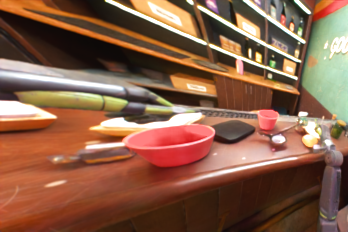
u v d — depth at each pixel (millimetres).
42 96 204
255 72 2126
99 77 239
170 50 1480
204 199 663
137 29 1563
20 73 200
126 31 1488
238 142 466
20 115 354
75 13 1371
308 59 2194
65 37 1319
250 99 1850
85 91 216
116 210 266
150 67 1717
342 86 1237
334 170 385
